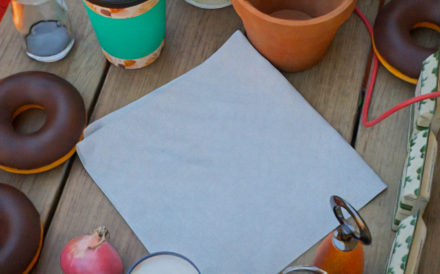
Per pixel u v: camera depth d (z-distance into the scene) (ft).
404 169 2.578
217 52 2.886
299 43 2.693
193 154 2.742
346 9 2.607
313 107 2.839
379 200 2.676
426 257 2.585
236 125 2.792
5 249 2.470
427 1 2.886
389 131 2.793
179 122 2.799
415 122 2.622
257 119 2.802
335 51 2.945
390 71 2.855
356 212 2.133
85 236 2.484
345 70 2.907
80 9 3.039
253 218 2.634
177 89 2.848
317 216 2.636
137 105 2.836
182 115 2.811
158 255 2.212
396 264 2.308
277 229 2.616
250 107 2.824
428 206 2.665
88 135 2.738
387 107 2.836
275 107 2.818
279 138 2.768
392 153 2.754
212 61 2.883
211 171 2.713
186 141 2.765
